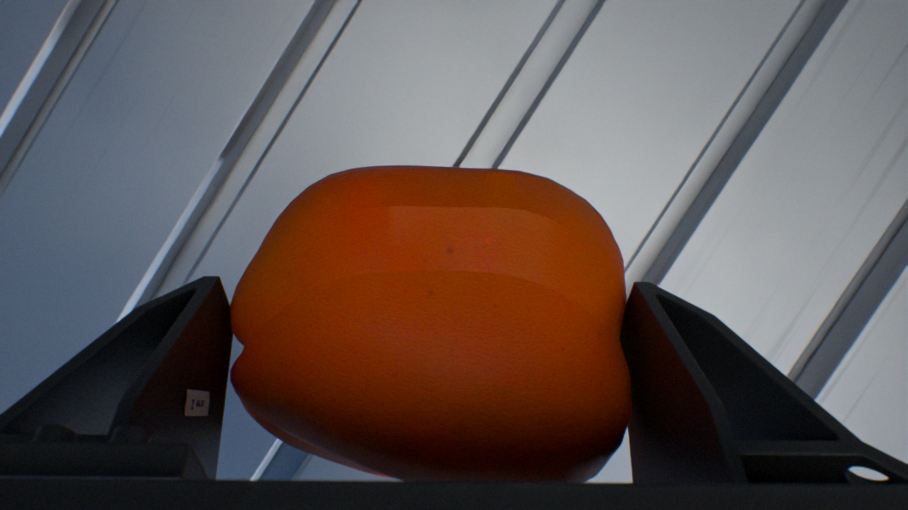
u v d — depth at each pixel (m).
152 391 0.098
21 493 0.061
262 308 0.125
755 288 0.189
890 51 0.184
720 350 0.117
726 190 0.187
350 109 0.185
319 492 0.062
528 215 0.122
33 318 0.188
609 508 0.062
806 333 0.189
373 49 0.184
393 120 0.185
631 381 0.131
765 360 0.112
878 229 0.188
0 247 0.187
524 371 0.116
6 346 0.189
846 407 0.191
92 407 0.115
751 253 0.188
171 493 0.062
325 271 0.120
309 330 0.118
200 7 0.183
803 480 0.107
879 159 0.186
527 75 0.196
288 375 0.120
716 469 0.092
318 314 0.118
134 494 0.061
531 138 0.186
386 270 0.119
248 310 0.127
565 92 0.185
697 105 0.185
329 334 0.116
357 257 0.120
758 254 0.188
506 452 0.117
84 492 0.061
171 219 0.187
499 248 0.121
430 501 0.062
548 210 0.124
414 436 0.115
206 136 0.185
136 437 0.070
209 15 0.183
